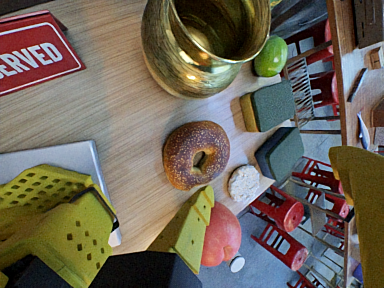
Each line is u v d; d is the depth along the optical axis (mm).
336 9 450
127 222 177
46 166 120
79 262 57
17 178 106
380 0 416
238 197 221
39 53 103
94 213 92
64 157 130
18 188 107
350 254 935
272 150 211
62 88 132
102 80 144
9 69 101
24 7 110
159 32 93
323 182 1387
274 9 1225
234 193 215
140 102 162
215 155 178
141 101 162
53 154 127
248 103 193
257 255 1697
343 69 517
